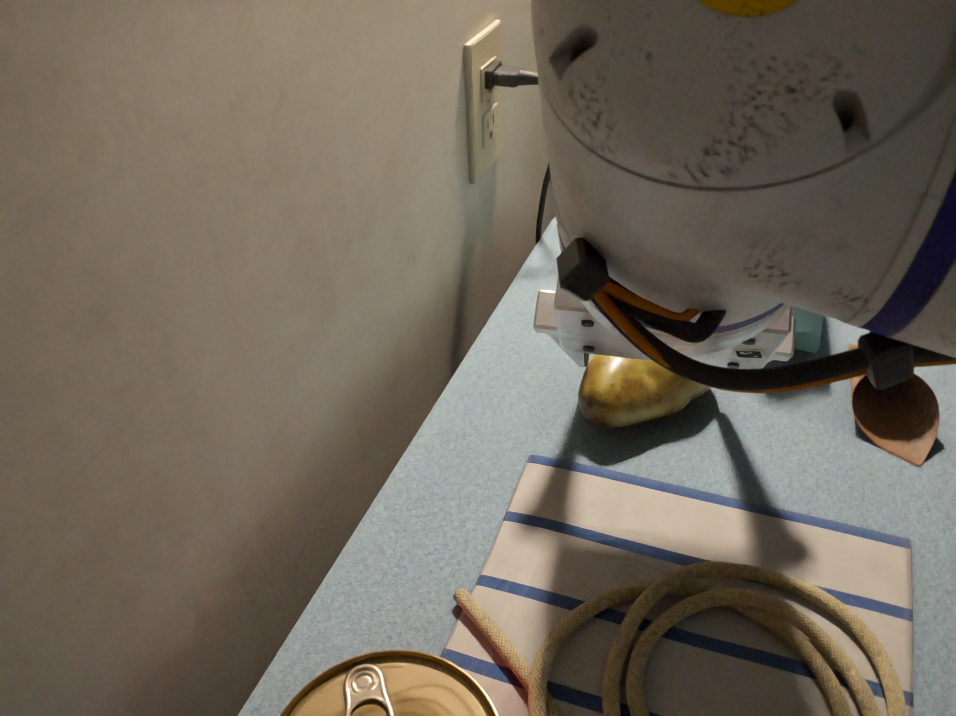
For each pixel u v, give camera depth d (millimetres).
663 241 212
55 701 322
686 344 295
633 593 404
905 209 179
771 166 168
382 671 352
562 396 541
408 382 618
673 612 391
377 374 562
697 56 170
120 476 335
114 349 318
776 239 197
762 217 189
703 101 168
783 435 503
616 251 236
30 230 269
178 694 405
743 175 171
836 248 192
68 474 307
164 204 329
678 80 170
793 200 181
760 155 167
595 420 493
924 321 199
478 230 701
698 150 169
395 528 456
